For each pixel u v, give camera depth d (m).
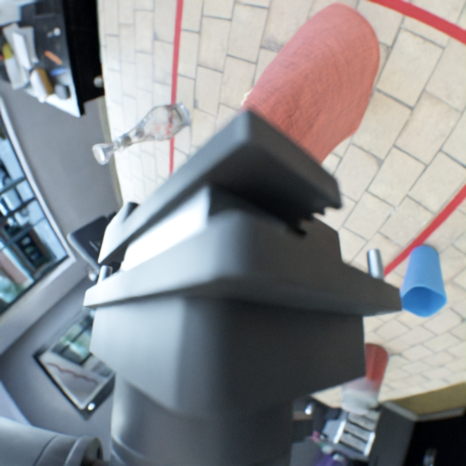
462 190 0.248
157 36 0.377
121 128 0.607
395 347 0.494
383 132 0.280
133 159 0.660
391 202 0.328
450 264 0.311
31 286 2.317
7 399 1.754
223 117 0.417
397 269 0.384
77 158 2.077
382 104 0.260
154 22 0.360
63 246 2.533
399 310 0.058
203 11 0.306
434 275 0.274
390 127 0.271
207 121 0.441
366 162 0.320
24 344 2.231
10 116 1.328
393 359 0.523
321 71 0.152
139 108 0.522
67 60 0.627
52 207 2.079
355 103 0.213
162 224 0.051
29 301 2.259
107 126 2.173
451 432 1.466
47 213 2.071
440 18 0.159
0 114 1.307
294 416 0.062
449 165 0.245
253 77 0.340
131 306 0.055
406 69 0.217
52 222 2.161
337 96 0.171
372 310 0.054
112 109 0.581
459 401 1.570
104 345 0.066
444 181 0.260
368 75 0.206
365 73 0.199
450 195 0.264
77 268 2.786
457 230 0.279
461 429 1.312
